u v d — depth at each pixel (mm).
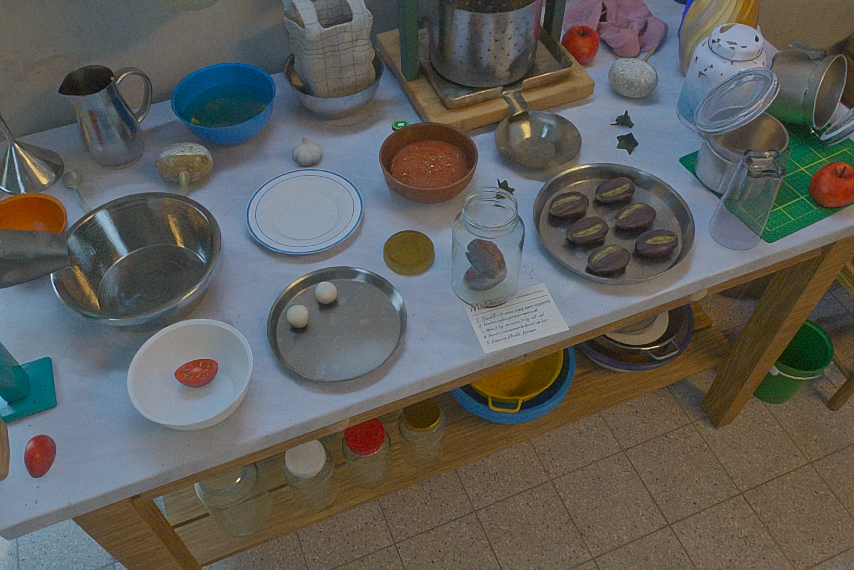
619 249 1121
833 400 1911
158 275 1129
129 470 941
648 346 1760
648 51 1457
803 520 1760
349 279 1121
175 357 1013
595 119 1345
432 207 1215
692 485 1817
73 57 1287
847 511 1774
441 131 1233
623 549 1724
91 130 1217
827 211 1195
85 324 1080
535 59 1384
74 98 1171
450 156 1208
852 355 2039
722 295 2170
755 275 1320
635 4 1517
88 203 1230
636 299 1096
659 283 1114
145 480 936
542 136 1313
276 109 1372
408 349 1047
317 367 1027
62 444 964
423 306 1093
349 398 1000
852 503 1784
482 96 1297
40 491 925
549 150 1292
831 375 2001
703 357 1783
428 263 1128
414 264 1120
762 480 1822
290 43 1280
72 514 930
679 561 1706
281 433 979
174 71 1379
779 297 1506
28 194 1154
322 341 1053
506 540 1740
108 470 941
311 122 1349
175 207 1123
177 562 1262
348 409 1000
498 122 1343
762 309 1571
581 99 1380
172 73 1381
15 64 1258
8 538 914
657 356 1641
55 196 1241
